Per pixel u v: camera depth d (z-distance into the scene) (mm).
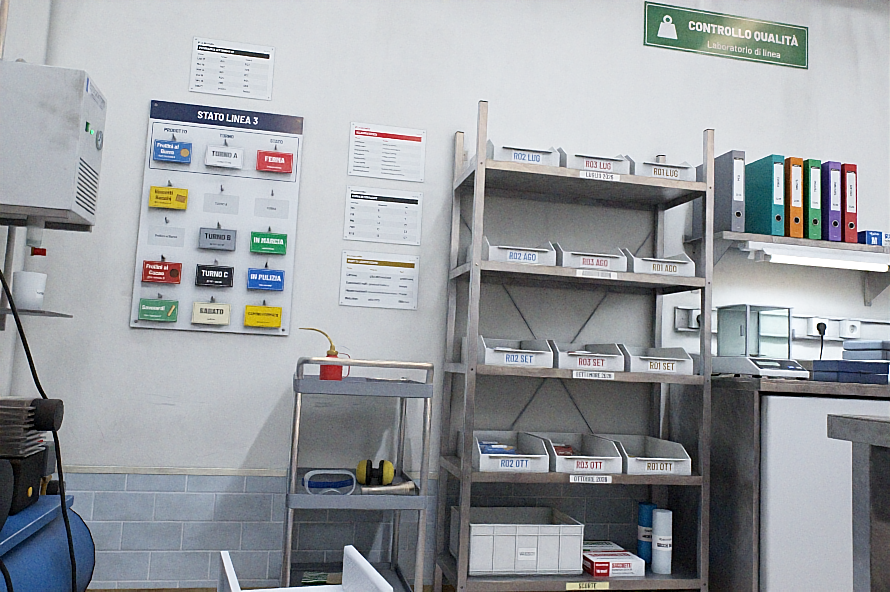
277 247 2689
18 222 2235
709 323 2625
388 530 2712
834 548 2439
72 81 2077
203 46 2731
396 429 2757
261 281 2667
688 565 2768
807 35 3286
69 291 2564
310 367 2712
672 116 3113
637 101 3085
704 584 2531
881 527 1143
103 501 2522
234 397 2647
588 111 3035
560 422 2892
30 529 1666
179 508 2571
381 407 2753
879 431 1103
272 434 2663
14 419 1760
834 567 2433
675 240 3065
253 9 2784
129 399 2574
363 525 2695
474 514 2733
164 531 2554
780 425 2437
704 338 2617
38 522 1718
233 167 2683
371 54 2864
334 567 2603
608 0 3098
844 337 3170
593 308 2963
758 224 2895
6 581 1425
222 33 2752
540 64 3008
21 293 2085
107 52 2660
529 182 2787
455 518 2646
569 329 2934
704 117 3145
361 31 2864
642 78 3099
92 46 2652
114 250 2606
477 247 2471
